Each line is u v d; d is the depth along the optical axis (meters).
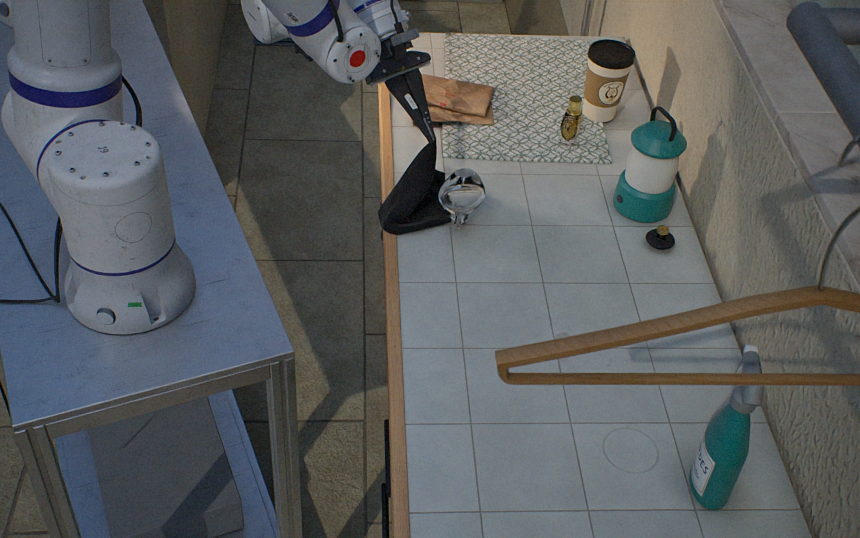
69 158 1.446
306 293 2.916
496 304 1.687
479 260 1.763
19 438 1.473
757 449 1.504
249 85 3.671
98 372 1.532
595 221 1.861
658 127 1.786
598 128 2.071
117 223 1.463
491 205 1.876
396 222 1.806
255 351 1.581
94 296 1.559
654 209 1.844
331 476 2.467
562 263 1.772
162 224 1.526
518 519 1.388
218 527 2.140
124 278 1.536
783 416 1.517
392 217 1.800
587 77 2.039
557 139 2.033
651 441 1.500
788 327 1.500
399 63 1.755
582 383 0.725
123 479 2.133
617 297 1.718
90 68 1.504
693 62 1.916
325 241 3.084
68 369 1.532
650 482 1.447
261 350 1.583
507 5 4.169
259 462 2.484
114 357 1.555
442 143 2.006
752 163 1.634
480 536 1.365
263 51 3.838
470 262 1.758
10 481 2.406
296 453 1.765
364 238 3.109
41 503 1.584
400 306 1.669
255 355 1.575
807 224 1.441
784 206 1.515
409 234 1.801
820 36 0.672
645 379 0.728
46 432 1.489
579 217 1.866
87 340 1.576
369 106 3.622
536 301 1.698
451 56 2.236
